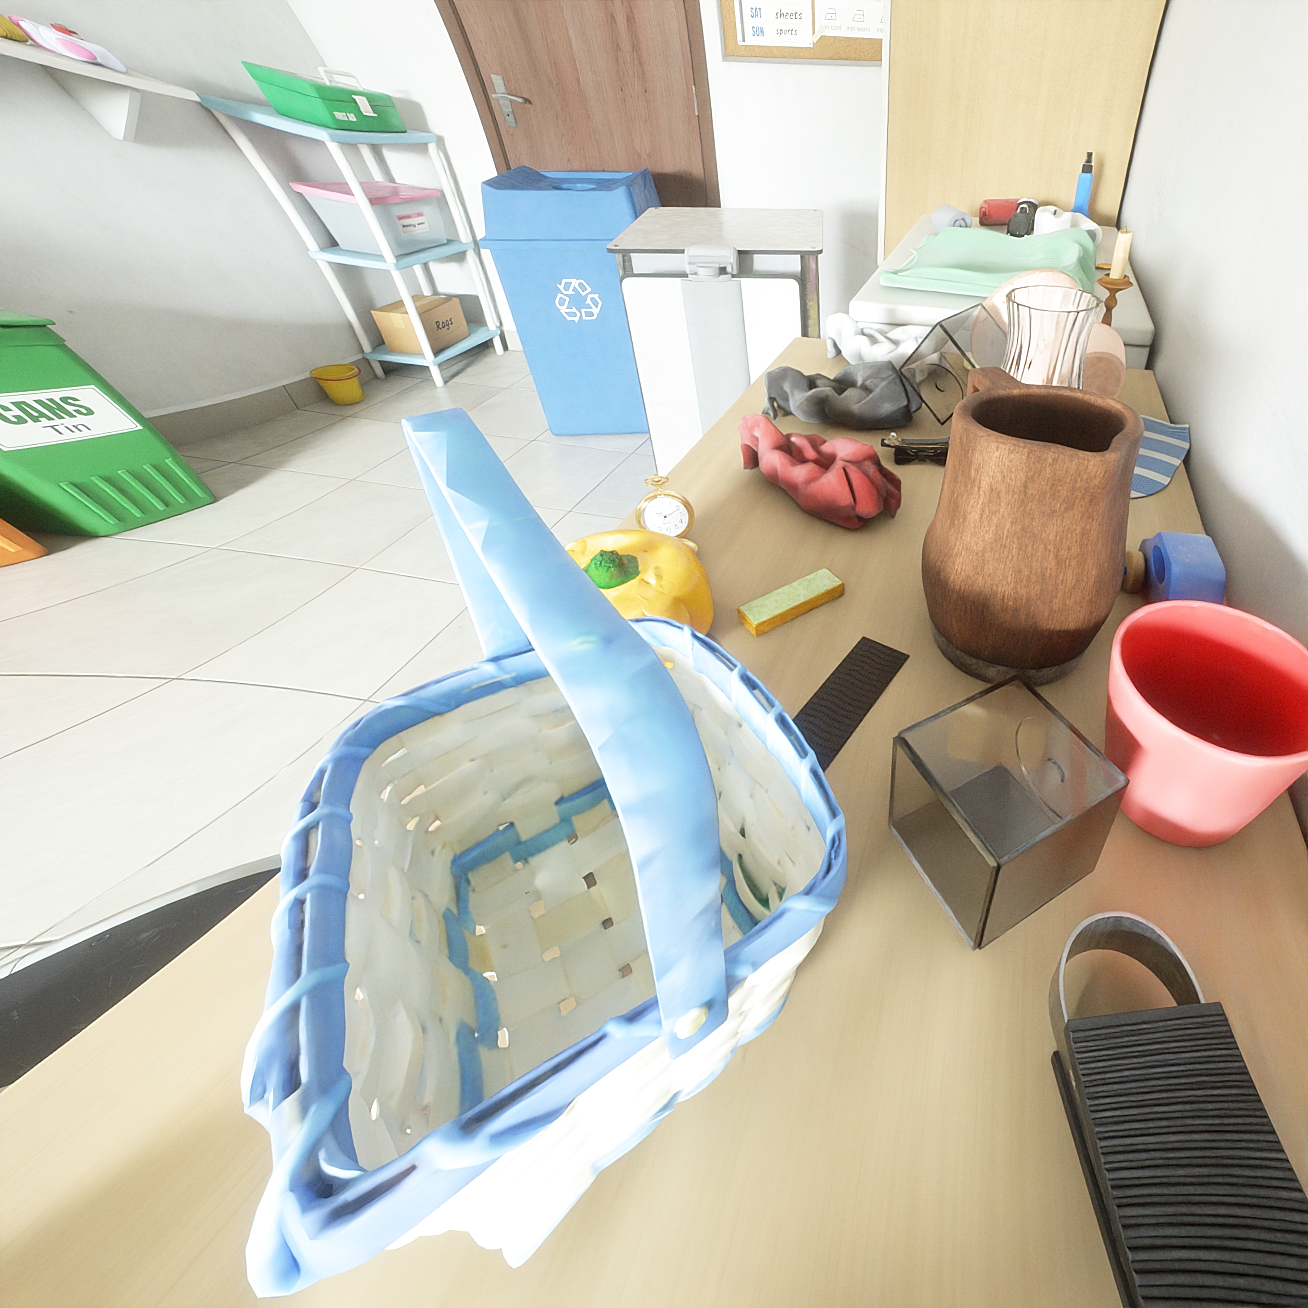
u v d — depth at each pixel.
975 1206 0.253
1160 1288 0.231
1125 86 1.418
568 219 2.127
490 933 0.310
